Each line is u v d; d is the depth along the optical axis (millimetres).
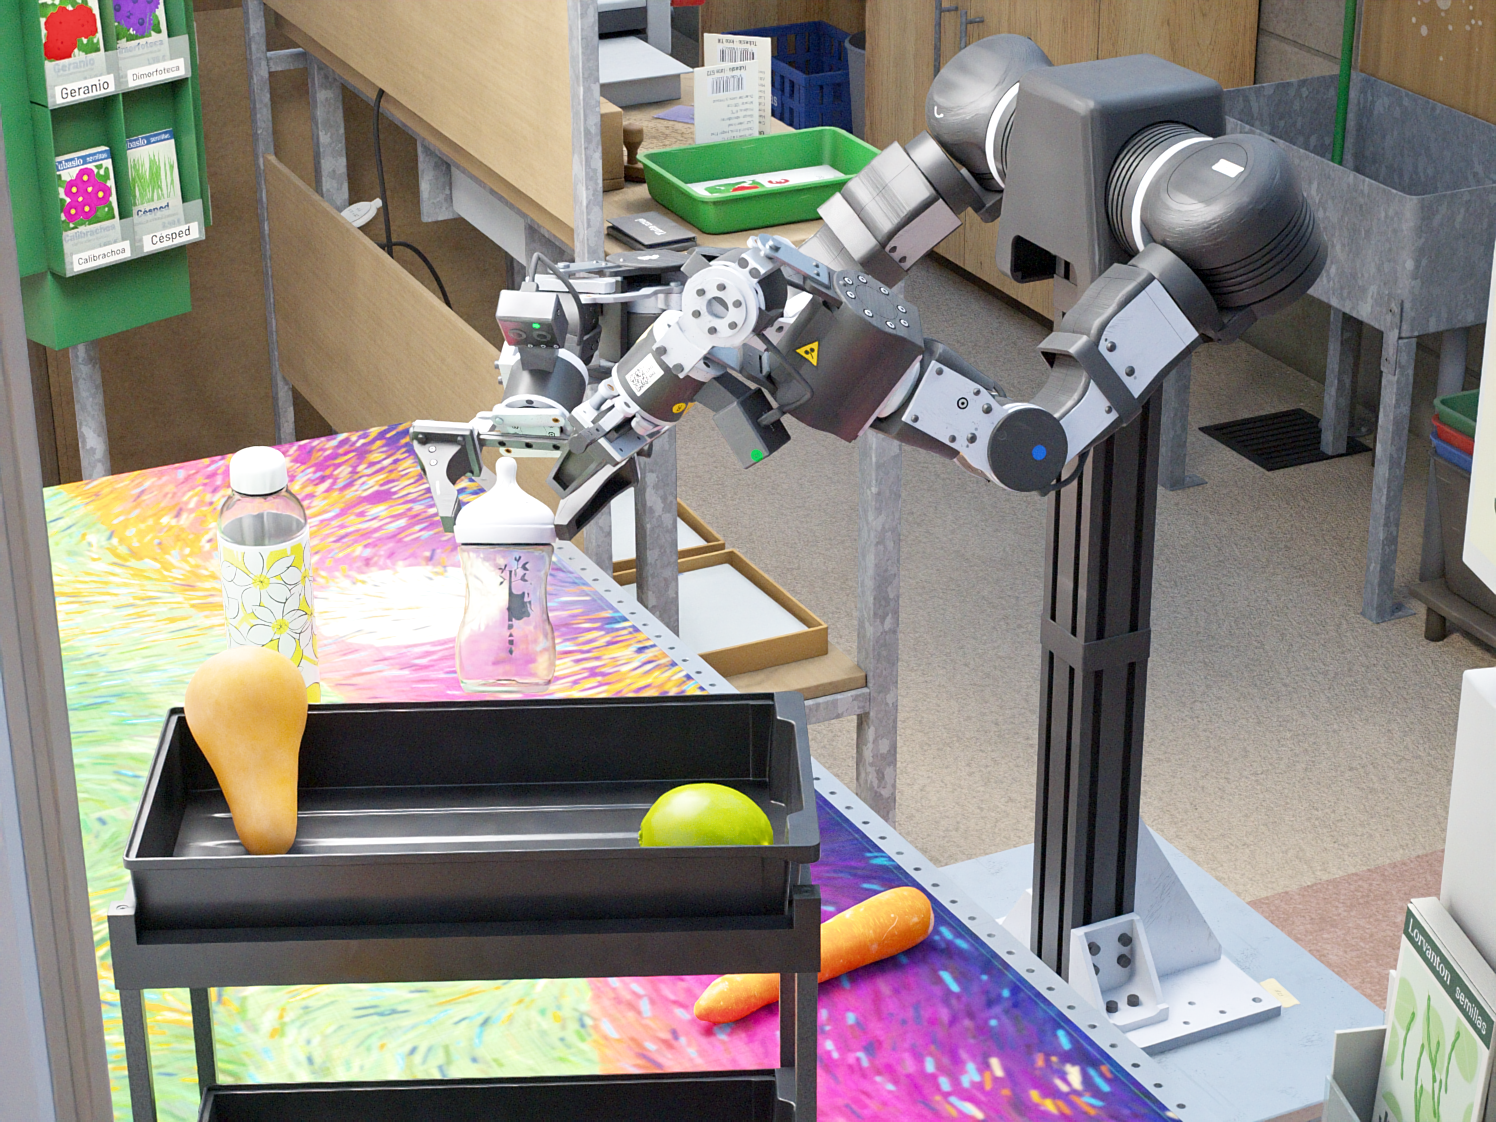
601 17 3520
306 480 2780
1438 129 4353
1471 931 1015
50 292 3153
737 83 3132
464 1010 1959
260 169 3872
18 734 966
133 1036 1531
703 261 1924
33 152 3087
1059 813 2372
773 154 3135
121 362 4028
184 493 2753
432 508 2718
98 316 3205
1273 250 2005
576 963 1522
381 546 2642
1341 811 3695
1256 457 4732
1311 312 5024
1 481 932
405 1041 1927
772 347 1940
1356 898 3504
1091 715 2317
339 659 2436
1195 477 4659
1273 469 4690
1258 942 2524
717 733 1677
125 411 4057
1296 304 5059
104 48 3098
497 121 3033
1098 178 2096
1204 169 2022
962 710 3948
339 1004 1967
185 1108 1860
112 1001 1971
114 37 3078
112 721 2338
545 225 3066
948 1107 1857
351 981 1521
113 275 3204
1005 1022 1943
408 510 2714
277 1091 1765
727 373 1984
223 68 3936
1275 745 3854
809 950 1524
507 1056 1910
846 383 1960
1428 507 4257
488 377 3206
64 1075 1021
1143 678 2327
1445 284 4009
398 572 2591
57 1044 1015
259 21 3795
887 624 3224
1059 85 2121
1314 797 3728
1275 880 3543
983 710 3948
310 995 1977
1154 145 2080
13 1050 1042
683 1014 1954
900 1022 1944
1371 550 4158
